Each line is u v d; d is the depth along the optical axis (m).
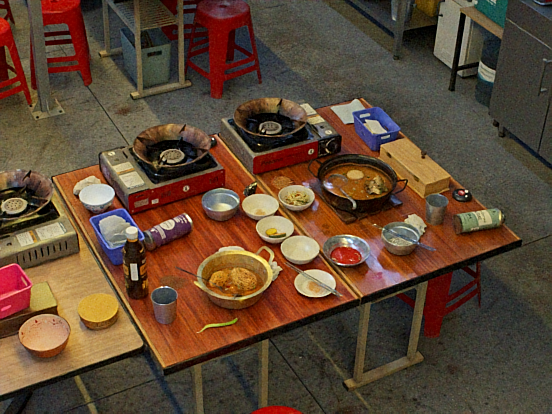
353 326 3.874
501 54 4.819
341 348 3.767
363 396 3.579
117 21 5.799
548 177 4.891
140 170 3.164
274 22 5.975
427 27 6.139
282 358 3.689
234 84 5.306
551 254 4.386
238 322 2.770
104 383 3.480
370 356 3.750
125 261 2.703
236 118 3.389
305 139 3.413
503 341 3.895
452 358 3.788
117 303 2.685
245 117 3.442
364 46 5.831
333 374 3.652
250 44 5.706
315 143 3.417
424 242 3.160
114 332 2.652
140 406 3.414
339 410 3.511
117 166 3.162
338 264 2.986
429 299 3.781
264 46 5.702
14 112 4.869
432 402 3.592
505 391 3.675
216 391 3.517
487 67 5.244
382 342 3.819
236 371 3.608
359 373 3.567
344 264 2.968
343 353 3.747
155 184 3.111
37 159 4.555
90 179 3.183
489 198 4.686
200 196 3.230
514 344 3.888
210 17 4.950
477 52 5.540
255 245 3.055
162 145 3.308
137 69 4.985
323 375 3.642
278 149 3.347
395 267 3.043
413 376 3.689
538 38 4.543
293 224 3.162
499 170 4.892
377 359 3.741
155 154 3.260
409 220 3.195
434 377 3.696
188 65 5.227
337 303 2.881
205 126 4.934
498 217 3.219
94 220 2.950
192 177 3.163
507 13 4.683
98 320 2.623
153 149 3.233
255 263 2.905
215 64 5.068
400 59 5.743
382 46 5.855
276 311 2.825
